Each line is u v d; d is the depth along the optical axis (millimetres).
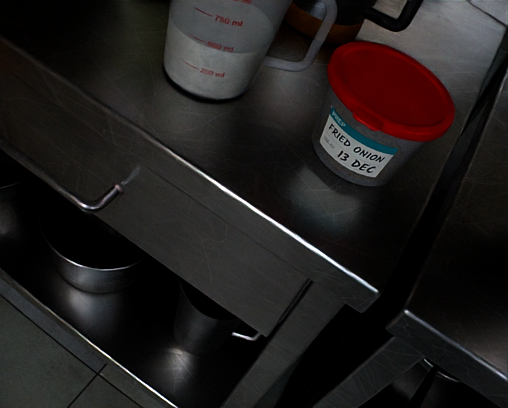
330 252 465
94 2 589
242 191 479
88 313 950
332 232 479
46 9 559
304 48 645
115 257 894
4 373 1120
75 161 602
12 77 570
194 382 929
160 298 1010
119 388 1179
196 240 571
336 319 1211
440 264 493
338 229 483
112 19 578
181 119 512
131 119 494
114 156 557
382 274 466
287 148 528
